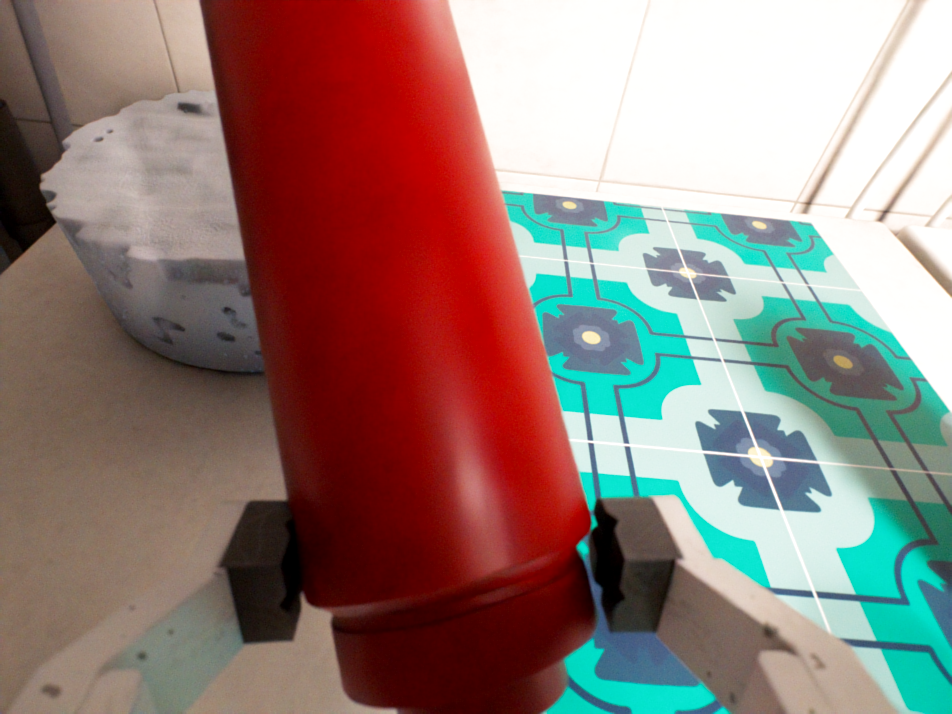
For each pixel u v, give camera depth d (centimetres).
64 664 6.9
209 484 23.2
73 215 23.5
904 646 20.8
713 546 23.0
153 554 20.9
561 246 37.9
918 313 36.6
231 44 10.4
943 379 32.1
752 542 23.3
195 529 21.8
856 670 7.2
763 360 31.5
